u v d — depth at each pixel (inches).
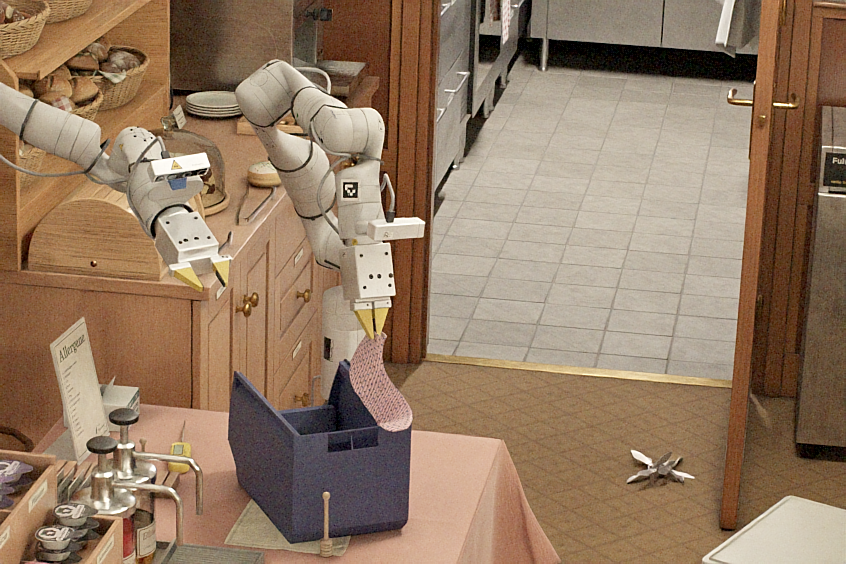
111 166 144.53
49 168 198.26
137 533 142.82
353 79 241.65
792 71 246.55
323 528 148.05
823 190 231.85
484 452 163.81
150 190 138.46
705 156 353.32
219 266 137.77
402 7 252.47
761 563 178.00
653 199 330.43
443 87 308.61
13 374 190.19
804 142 249.24
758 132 211.27
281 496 148.64
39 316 188.18
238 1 237.27
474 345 271.20
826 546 181.21
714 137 364.20
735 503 222.65
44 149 144.24
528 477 234.98
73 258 186.31
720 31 331.26
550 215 321.33
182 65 240.40
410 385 258.32
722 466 239.05
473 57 339.48
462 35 322.36
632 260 303.52
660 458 237.08
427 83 254.48
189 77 240.67
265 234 206.90
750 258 215.01
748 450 243.32
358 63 249.82
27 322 188.53
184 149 201.42
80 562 131.78
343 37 255.27
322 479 146.93
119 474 142.22
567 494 231.22
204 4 237.99
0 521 128.75
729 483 222.14
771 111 212.24
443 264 299.46
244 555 145.60
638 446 243.55
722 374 264.54
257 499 153.39
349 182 145.84
